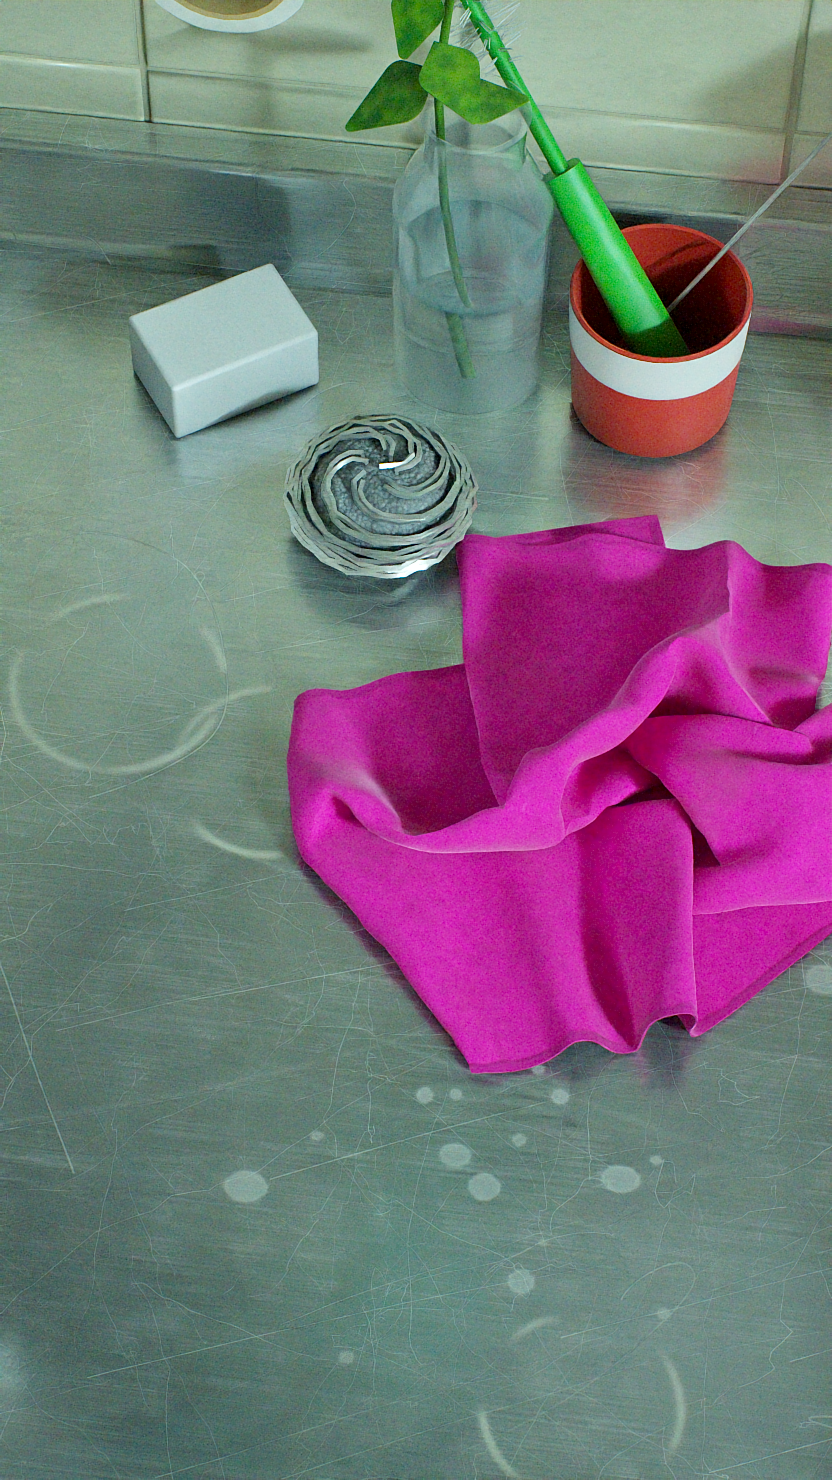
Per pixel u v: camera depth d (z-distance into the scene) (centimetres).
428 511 122.2
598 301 127.4
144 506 126.0
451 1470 105.2
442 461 123.3
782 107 124.6
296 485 123.3
